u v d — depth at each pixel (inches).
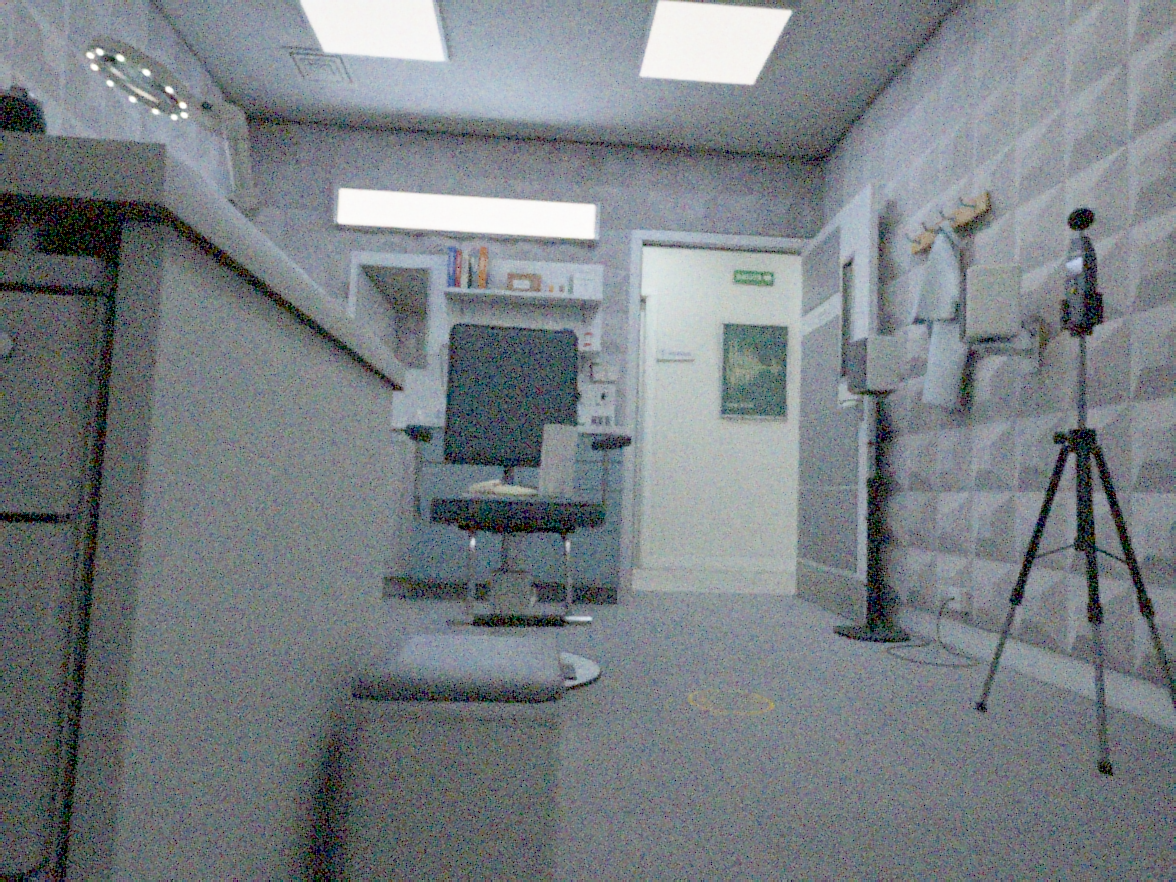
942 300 113.17
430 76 149.31
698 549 219.49
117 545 16.73
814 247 167.45
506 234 169.27
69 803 16.64
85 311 16.53
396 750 30.92
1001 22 109.95
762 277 225.73
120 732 16.47
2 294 16.17
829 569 150.40
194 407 19.03
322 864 33.38
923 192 128.90
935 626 121.36
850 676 94.17
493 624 76.26
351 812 30.86
